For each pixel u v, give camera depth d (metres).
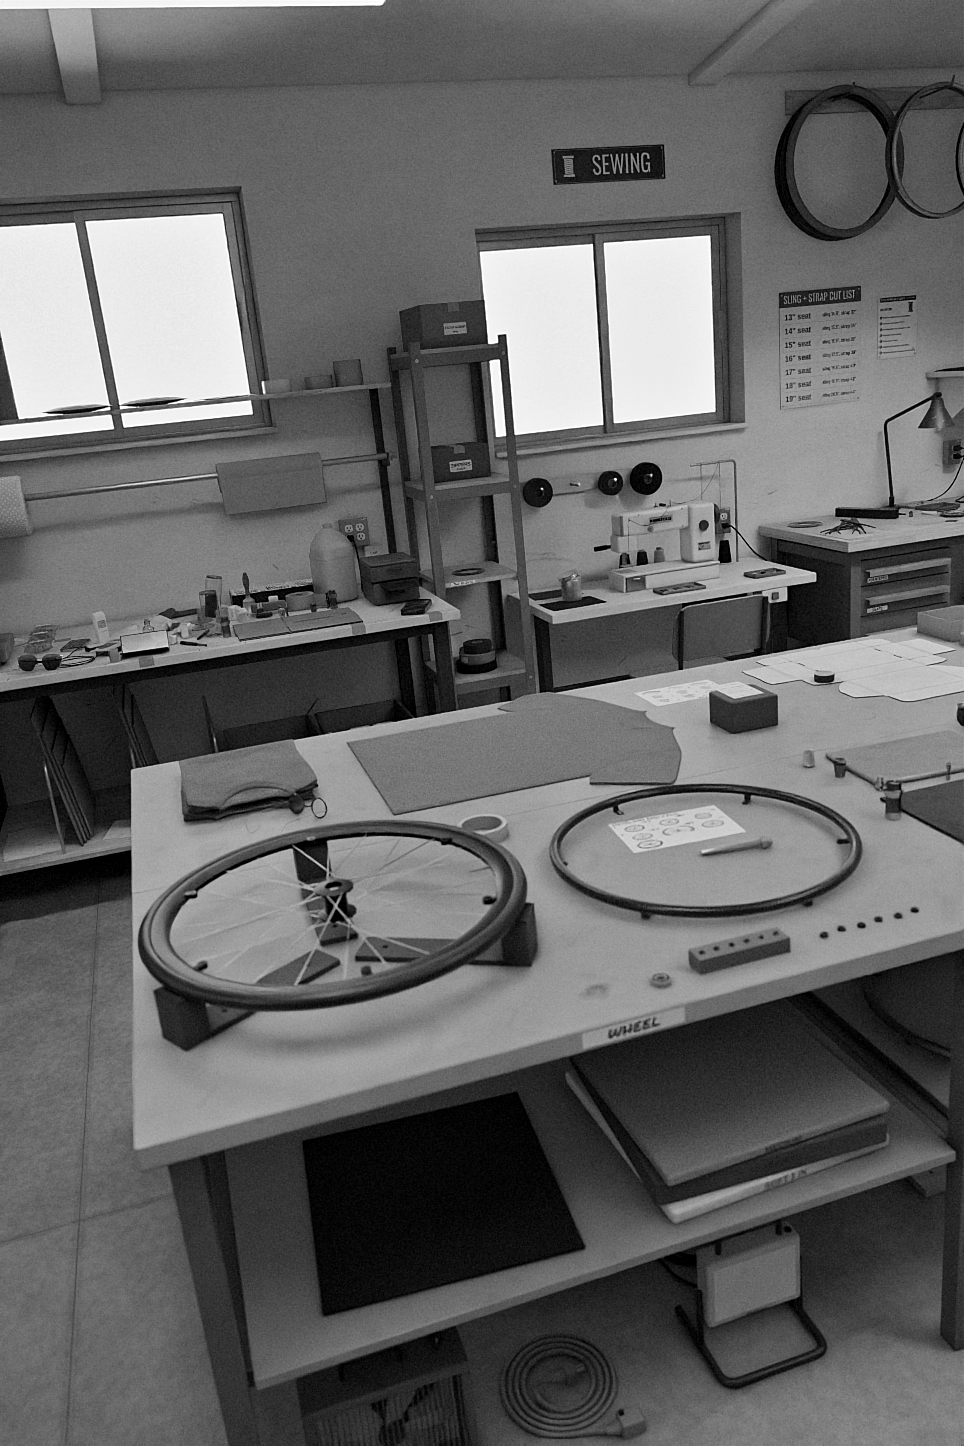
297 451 4.451
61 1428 1.943
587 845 2.013
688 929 1.685
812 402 5.066
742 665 3.052
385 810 2.272
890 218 4.947
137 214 4.184
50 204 4.088
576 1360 1.976
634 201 4.589
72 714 4.460
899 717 2.518
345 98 4.165
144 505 4.333
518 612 4.914
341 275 4.326
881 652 3.034
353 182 4.250
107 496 4.284
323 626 3.856
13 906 4.045
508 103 4.342
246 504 4.251
